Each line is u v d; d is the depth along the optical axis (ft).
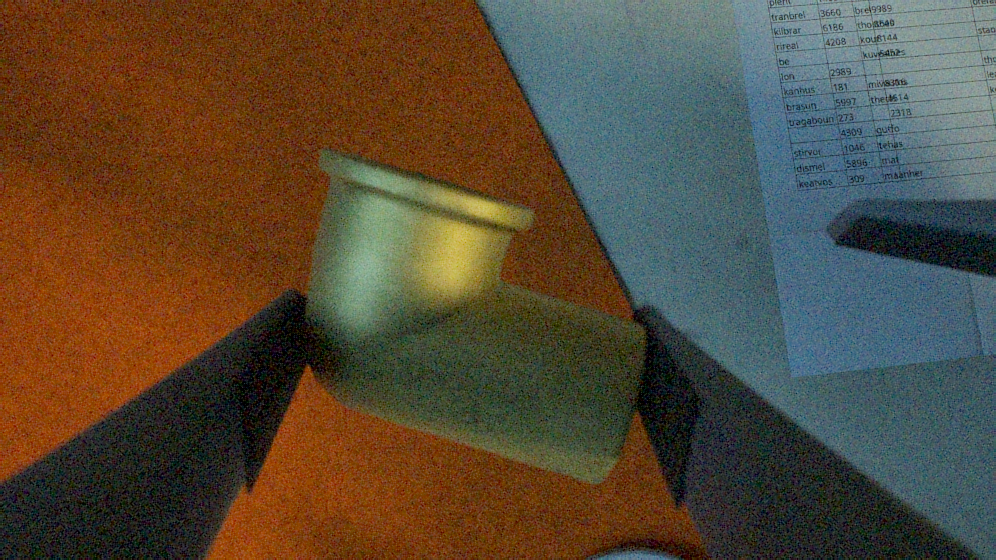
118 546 0.258
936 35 1.074
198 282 0.960
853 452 0.991
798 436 0.348
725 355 0.998
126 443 0.308
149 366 0.943
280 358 0.445
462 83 1.015
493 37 1.037
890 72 1.063
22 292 0.946
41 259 0.953
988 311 1.025
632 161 1.025
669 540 0.952
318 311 0.459
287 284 0.966
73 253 0.956
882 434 0.996
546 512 0.948
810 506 0.294
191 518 0.312
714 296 1.007
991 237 0.422
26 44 0.988
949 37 1.075
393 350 0.444
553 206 1.000
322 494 0.935
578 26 1.046
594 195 1.016
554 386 0.444
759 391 0.994
